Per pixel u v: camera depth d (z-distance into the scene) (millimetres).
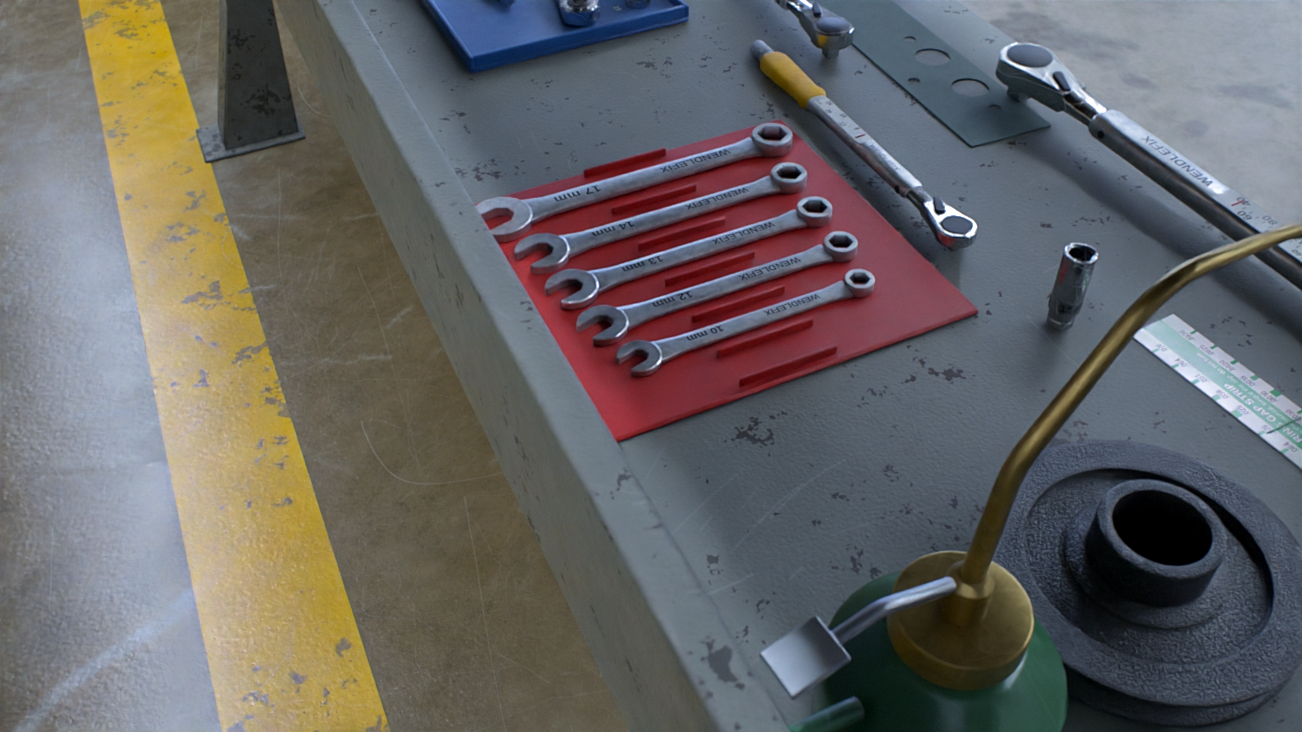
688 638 317
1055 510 506
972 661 364
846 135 750
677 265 666
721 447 569
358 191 1154
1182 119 1219
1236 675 440
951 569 370
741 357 610
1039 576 481
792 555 520
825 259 663
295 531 837
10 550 830
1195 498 475
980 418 579
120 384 956
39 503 863
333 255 1078
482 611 784
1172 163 692
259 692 741
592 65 851
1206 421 574
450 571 809
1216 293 646
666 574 333
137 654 764
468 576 805
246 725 724
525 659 755
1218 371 599
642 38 880
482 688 740
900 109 797
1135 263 667
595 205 714
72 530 843
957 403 587
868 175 739
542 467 418
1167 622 458
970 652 367
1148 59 1313
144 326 1009
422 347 981
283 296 1035
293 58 1360
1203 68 1296
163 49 1384
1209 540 464
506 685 741
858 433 574
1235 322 628
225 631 776
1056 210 707
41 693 744
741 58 854
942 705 376
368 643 767
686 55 859
